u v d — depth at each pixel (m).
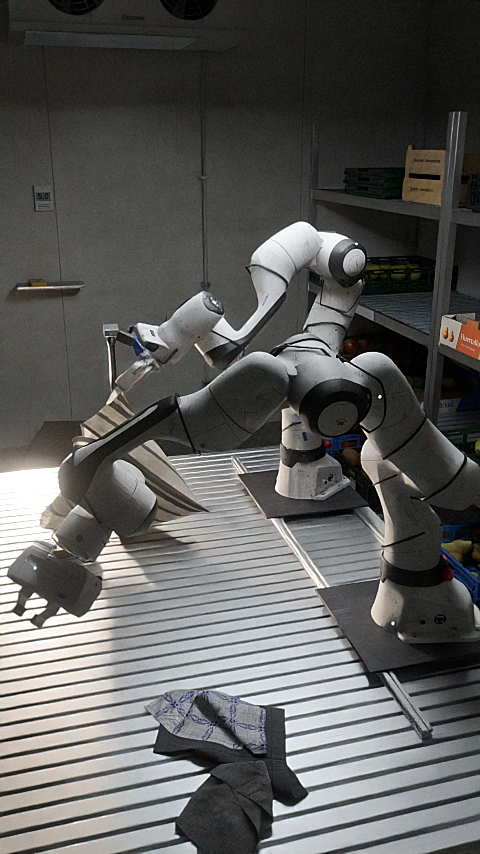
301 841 1.100
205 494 2.205
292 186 3.708
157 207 3.565
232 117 3.525
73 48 3.252
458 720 1.343
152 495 1.322
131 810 1.151
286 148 3.640
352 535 1.965
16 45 3.190
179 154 3.514
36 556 1.370
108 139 3.409
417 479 1.381
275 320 3.913
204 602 1.678
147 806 1.169
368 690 1.405
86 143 3.389
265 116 3.564
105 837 1.117
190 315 1.710
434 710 1.355
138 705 1.367
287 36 3.474
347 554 1.881
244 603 1.672
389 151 3.785
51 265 3.519
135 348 1.782
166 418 1.227
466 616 1.507
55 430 3.558
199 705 1.343
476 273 3.463
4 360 3.602
